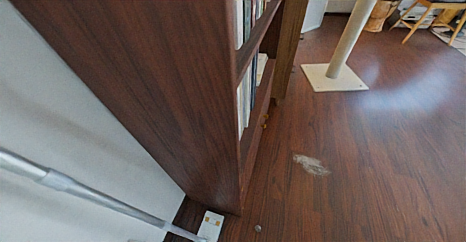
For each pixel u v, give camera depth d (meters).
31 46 0.229
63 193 0.302
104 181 0.376
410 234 0.706
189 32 0.154
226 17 0.134
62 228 0.312
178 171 0.525
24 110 0.234
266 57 0.895
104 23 0.177
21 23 0.216
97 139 0.342
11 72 0.216
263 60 0.861
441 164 0.914
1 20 0.201
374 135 1.071
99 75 0.255
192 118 0.264
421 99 1.285
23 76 0.227
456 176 0.865
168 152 0.420
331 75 1.501
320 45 2.052
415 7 2.331
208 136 0.292
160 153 0.446
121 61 0.214
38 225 0.276
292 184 0.878
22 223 0.256
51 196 0.285
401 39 2.055
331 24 2.555
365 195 0.823
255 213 0.791
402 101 1.280
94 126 0.331
